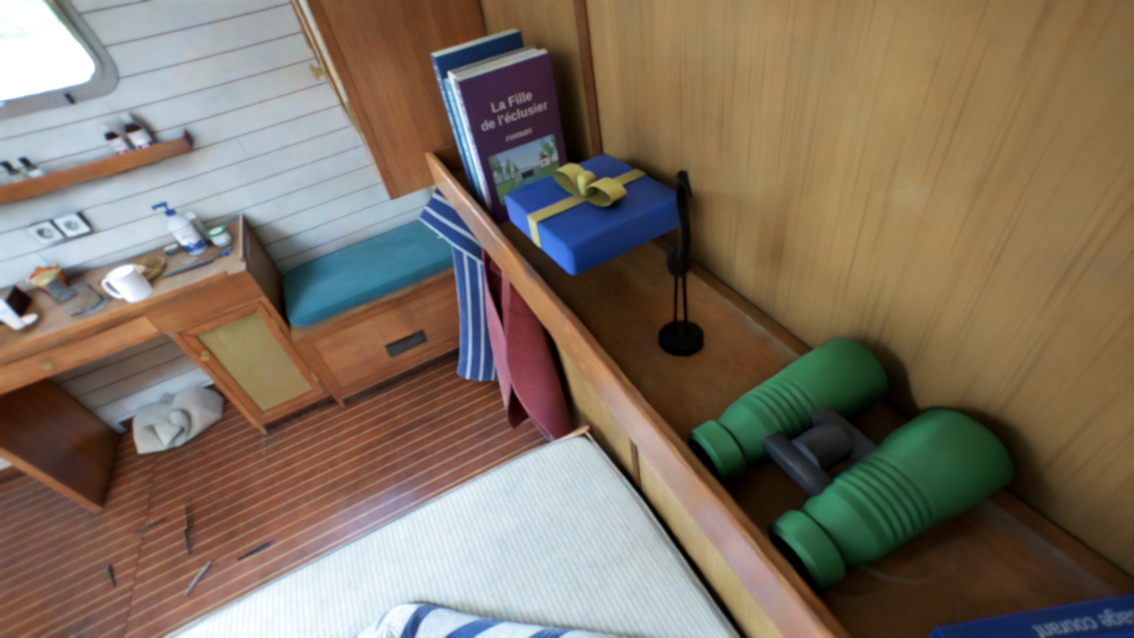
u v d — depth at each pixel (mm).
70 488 2020
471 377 2061
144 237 2042
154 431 2328
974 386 319
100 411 2349
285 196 2177
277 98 1973
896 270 334
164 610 1767
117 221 1976
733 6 363
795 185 380
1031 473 312
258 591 1128
